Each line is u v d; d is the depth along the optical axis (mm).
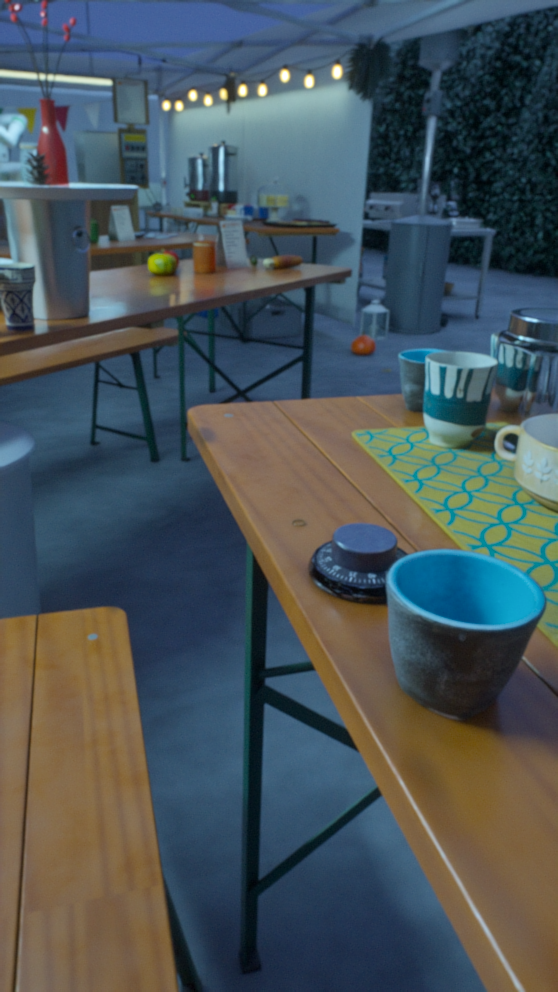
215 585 2013
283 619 1867
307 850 980
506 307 6802
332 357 4651
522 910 304
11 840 679
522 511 669
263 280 2168
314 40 4892
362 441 838
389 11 4238
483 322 5990
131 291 1891
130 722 830
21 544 1358
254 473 747
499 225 9342
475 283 8398
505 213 9324
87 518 2382
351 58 4420
